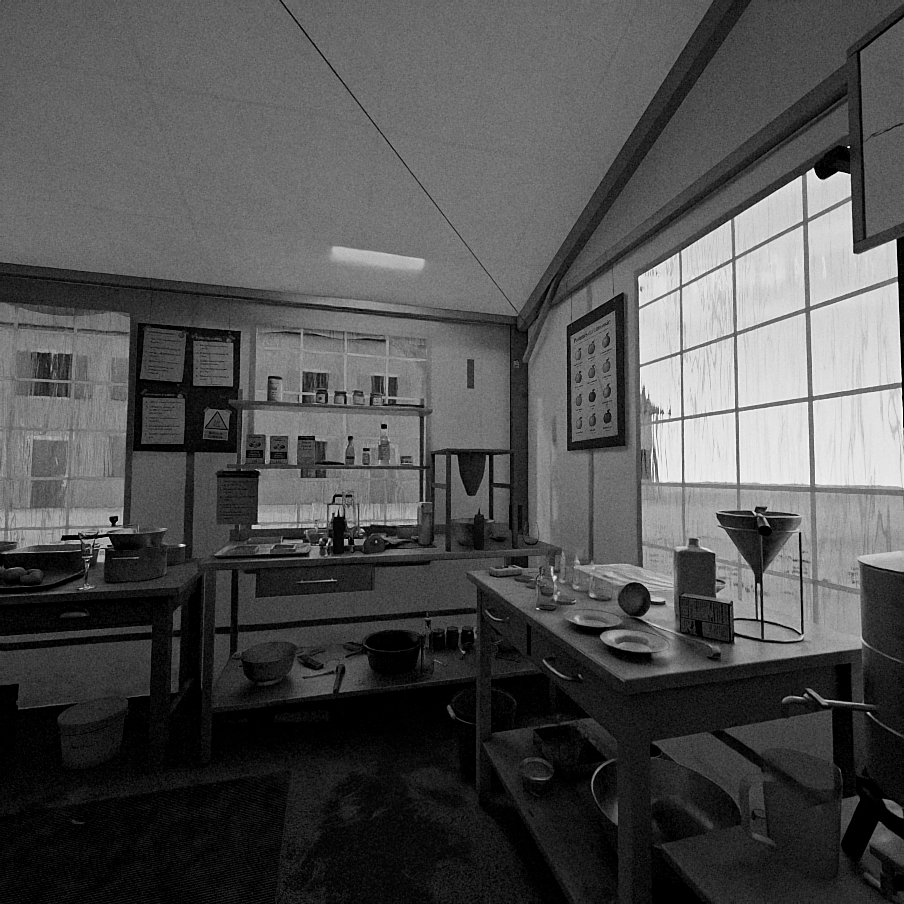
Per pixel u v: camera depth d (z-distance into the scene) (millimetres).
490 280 2839
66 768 1901
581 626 1135
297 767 1930
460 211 2330
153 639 1900
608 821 1138
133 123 1803
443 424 3071
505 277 2826
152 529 2179
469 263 2683
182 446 2625
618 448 2216
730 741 1580
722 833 838
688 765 1760
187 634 2403
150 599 1908
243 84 1711
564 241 2552
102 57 1594
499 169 2127
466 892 1359
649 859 881
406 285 2818
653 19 1639
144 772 1892
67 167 1950
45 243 2321
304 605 2788
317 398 2580
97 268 2505
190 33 1555
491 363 3175
